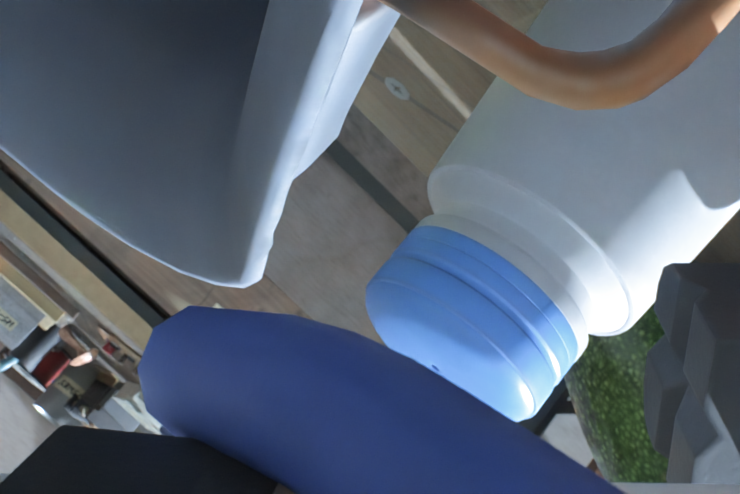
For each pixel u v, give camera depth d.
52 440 0.069
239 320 0.068
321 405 0.056
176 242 0.167
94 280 1.432
